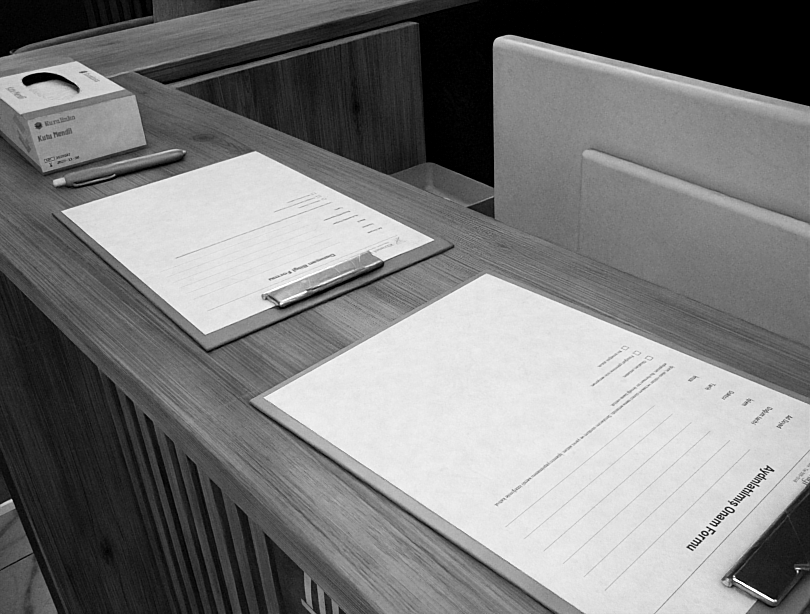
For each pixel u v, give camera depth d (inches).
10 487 56.81
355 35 57.75
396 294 25.97
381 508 18.38
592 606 15.71
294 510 18.49
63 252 29.88
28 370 50.74
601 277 26.04
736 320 23.59
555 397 20.99
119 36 56.72
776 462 18.58
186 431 21.20
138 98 44.69
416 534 17.68
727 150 25.42
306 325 24.81
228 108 52.73
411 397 21.37
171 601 61.74
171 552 56.20
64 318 26.55
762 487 17.97
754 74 91.98
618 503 17.85
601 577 16.26
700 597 15.72
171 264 28.28
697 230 26.66
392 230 29.35
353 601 16.86
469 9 63.60
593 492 18.17
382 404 21.20
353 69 57.52
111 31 135.42
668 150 27.18
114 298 26.89
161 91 45.49
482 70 66.68
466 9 63.42
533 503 18.01
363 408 21.12
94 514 57.46
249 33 55.10
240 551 43.60
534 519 17.62
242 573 44.85
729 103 24.84
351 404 21.28
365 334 24.20
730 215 25.47
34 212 33.00
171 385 22.72
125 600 61.90
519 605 16.01
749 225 25.05
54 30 151.42
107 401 54.91
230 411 21.60
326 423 20.71
